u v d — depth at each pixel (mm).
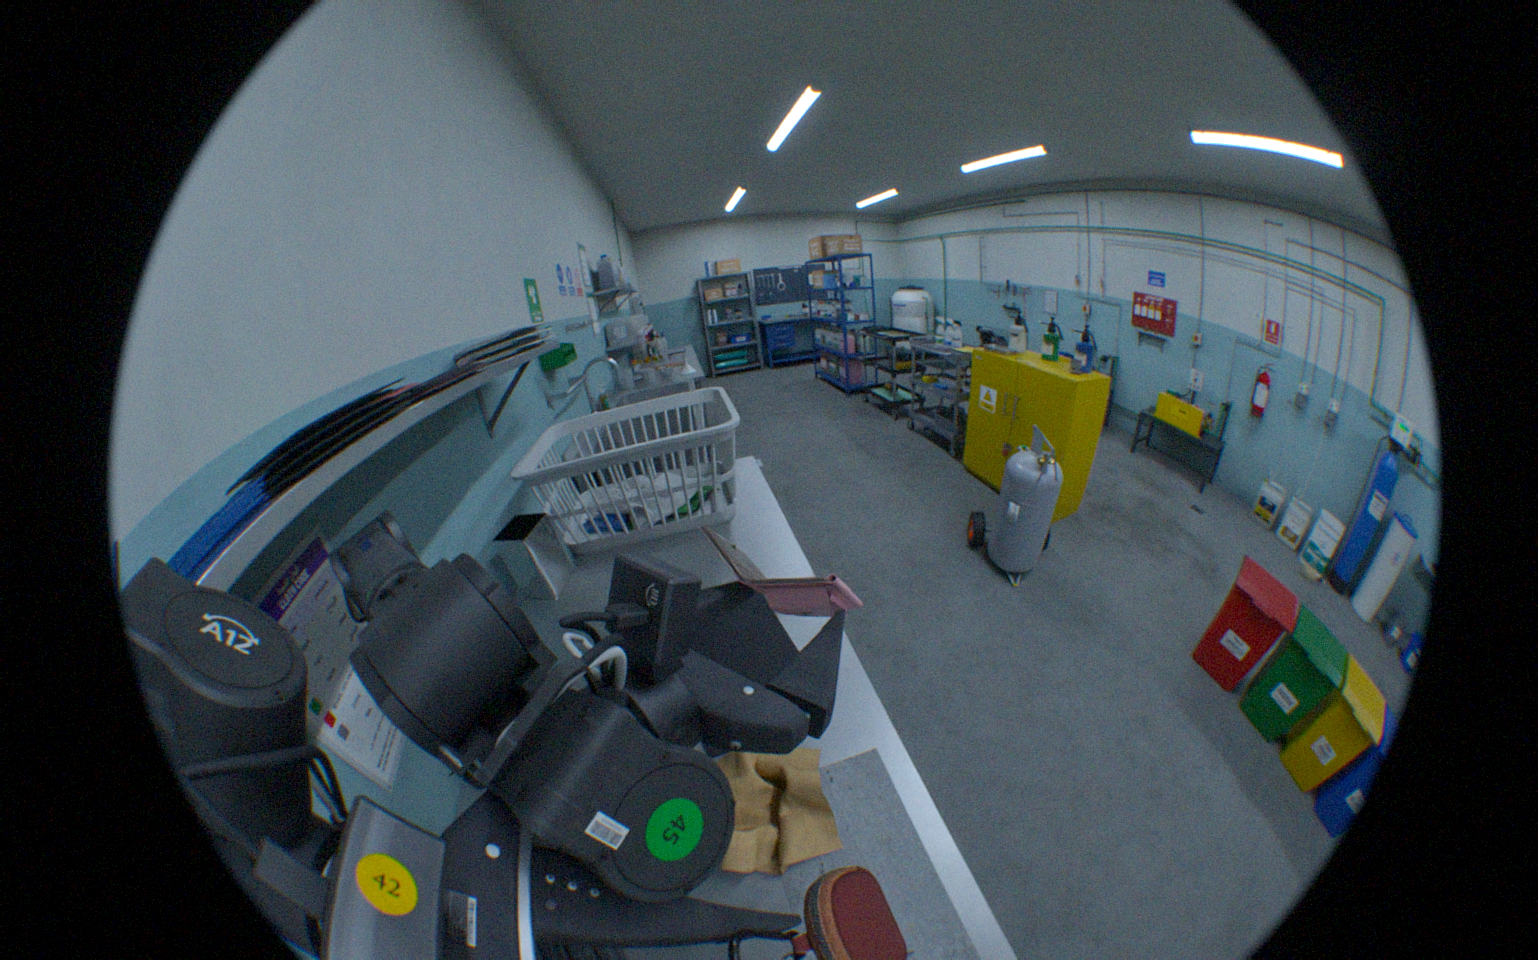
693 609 170
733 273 5731
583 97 1199
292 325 191
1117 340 2913
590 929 59
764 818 373
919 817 346
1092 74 673
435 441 599
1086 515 2079
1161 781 611
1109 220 2359
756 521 991
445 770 355
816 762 439
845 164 3212
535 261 1248
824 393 4955
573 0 433
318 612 227
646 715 151
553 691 83
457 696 89
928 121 1942
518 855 71
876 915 114
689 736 164
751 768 396
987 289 4730
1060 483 1445
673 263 5774
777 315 6687
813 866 310
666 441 806
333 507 297
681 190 3615
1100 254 2689
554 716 96
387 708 65
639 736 91
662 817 84
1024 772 915
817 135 2386
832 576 271
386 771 233
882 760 430
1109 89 721
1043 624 1464
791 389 5290
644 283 5808
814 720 185
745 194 4267
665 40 886
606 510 1012
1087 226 2623
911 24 786
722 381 6239
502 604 115
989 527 2165
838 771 427
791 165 3203
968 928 191
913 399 3412
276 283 137
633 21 685
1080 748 904
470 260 730
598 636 146
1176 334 2134
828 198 4862
